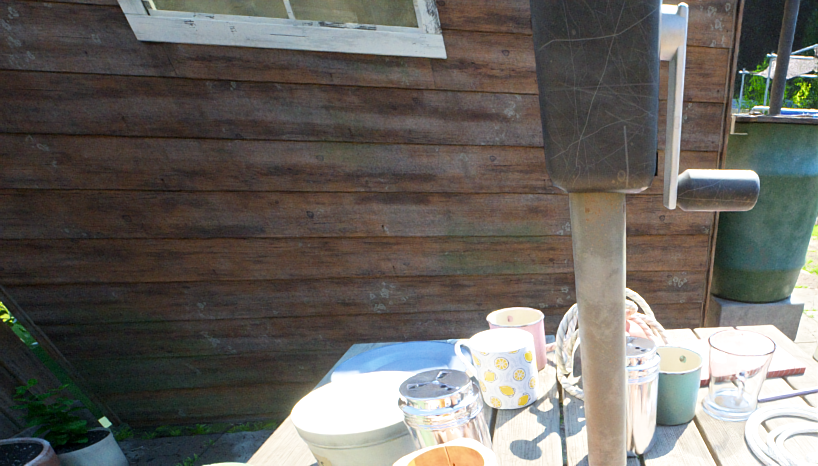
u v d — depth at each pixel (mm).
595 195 264
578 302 314
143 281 1473
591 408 363
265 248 1483
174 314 1550
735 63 1402
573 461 485
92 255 1407
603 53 216
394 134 1361
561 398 780
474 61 1295
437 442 362
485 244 1602
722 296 2073
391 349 677
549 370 669
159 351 1615
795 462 467
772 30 18792
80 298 1471
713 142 1536
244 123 1283
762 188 1727
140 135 1257
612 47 216
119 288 1476
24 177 1267
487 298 1718
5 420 1439
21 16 1091
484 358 523
